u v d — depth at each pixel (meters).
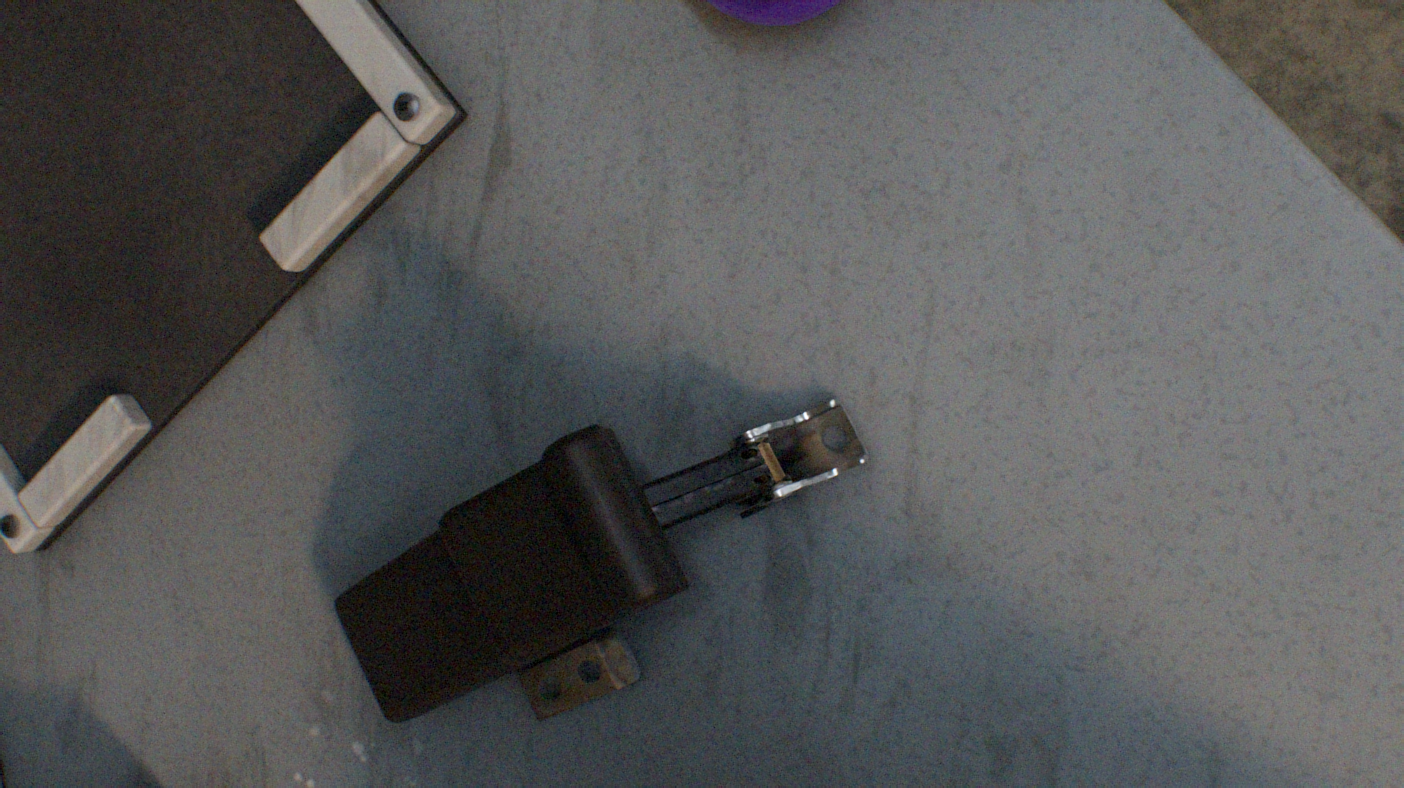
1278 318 0.289
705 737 0.345
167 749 0.415
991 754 0.317
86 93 0.409
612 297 0.349
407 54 0.359
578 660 0.354
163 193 0.399
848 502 0.328
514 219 0.359
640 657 0.351
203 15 0.390
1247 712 0.295
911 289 0.319
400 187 0.372
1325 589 0.288
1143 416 0.300
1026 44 0.306
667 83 0.340
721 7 0.305
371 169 0.359
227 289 0.392
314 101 0.376
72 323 0.416
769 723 0.338
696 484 0.305
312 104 0.377
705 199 0.337
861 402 0.325
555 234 0.354
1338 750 0.288
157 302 0.402
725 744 0.343
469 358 0.366
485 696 0.369
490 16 0.357
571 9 0.348
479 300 0.364
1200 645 0.298
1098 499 0.305
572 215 0.352
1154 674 0.302
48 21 0.413
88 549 0.424
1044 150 0.305
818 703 0.333
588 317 0.352
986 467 0.314
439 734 0.376
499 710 0.369
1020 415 0.311
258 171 0.385
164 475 0.410
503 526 0.304
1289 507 0.290
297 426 0.390
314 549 0.389
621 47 0.344
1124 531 0.303
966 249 0.313
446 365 0.369
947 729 0.321
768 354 0.333
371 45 0.357
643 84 0.342
